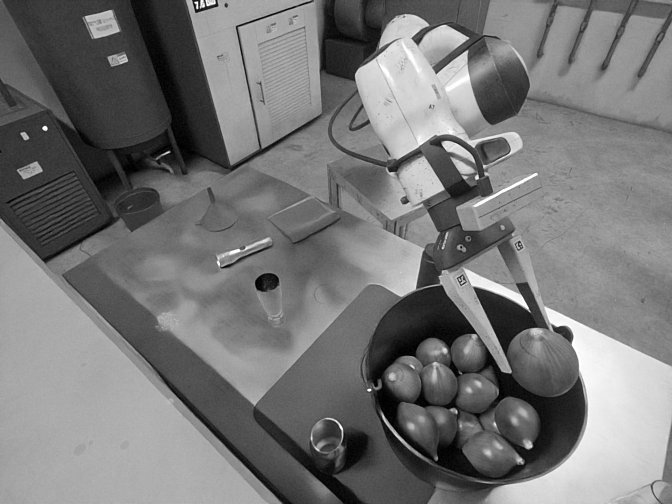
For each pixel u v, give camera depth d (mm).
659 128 3157
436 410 659
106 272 1070
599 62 3151
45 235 2215
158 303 988
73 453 486
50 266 2268
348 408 778
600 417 754
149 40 2499
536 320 445
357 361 851
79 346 596
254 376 838
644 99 3108
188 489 453
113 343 598
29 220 2120
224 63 2425
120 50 2062
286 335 908
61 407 528
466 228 363
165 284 1032
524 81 434
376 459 710
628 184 2657
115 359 578
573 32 3143
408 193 425
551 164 2858
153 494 451
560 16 3136
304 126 3393
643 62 2979
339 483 684
